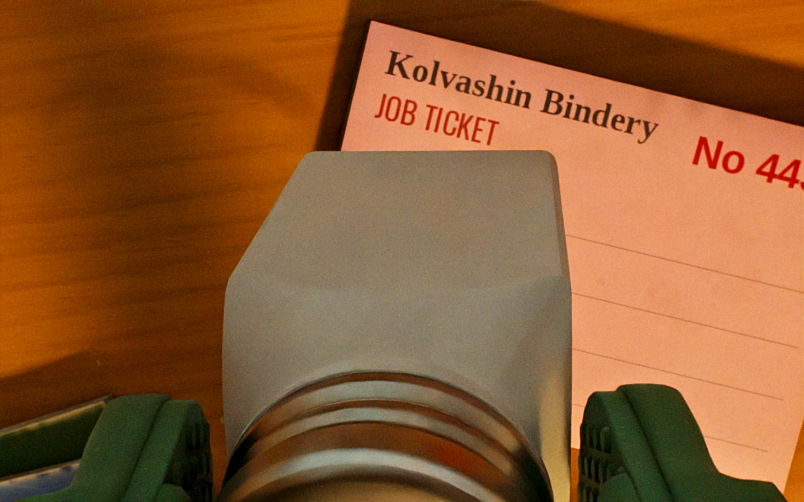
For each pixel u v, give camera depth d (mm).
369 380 122
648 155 308
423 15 312
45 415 326
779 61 313
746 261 311
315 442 111
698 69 313
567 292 139
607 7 311
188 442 124
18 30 313
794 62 313
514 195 167
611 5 311
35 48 314
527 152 188
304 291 137
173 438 119
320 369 130
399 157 188
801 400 316
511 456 121
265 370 135
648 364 315
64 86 315
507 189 170
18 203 319
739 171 308
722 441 318
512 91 306
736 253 311
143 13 312
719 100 314
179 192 319
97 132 317
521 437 124
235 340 140
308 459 109
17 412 328
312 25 312
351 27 312
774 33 312
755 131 307
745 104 315
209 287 322
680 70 313
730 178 308
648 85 314
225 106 315
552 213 160
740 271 312
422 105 306
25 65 314
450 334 131
